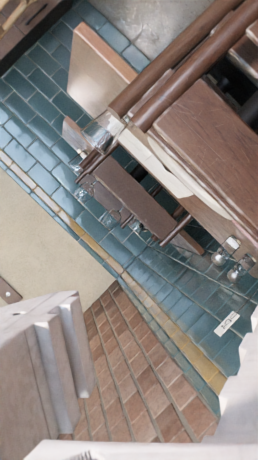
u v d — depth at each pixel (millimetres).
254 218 879
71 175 4267
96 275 4306
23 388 96
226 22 858
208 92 870
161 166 1814
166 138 868
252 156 877
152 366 2323
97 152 2490
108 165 2437
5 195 4230
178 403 1850
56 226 4269
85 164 2481
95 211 4290
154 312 2870
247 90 3281
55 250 4274
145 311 3013
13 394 91
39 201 4253
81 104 2051
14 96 4213
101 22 4247
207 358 1949
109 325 3396
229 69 3236
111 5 3924
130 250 4322
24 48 4080
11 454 87
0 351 90
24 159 4234
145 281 3521
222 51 860
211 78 3617
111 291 4100
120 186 2450
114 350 2922
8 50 3802
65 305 111
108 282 4315
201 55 857
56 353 103
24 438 93
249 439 57
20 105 4219
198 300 2485
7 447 86
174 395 1924
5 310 113
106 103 1685
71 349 113
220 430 60
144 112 865
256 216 880
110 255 4313
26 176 4239
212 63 862
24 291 4265
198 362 1980
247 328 1878
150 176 4319
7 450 86
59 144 4252
